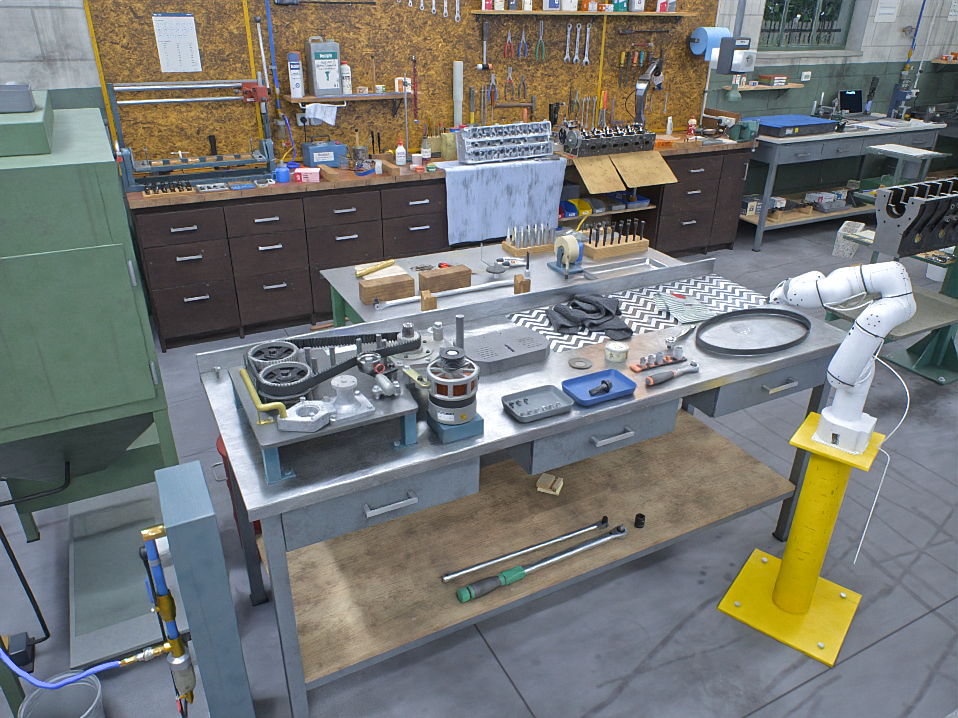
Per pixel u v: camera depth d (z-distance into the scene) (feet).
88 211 5.038
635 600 7.937
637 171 15.747
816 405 7.980
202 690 6.813
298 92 13.505
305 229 13.409
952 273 12.538
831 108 19.457
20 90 5.283
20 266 4.963
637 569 8.369
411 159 14.813
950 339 12.933
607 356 6.998
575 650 7.313
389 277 8.375
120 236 5.203
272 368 5.598
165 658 7.132
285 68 13.821
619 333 7.485
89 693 6.379
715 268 17.846
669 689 6.920
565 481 8.464
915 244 11.037
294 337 6.887
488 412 6.075
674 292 8.640
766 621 7.651
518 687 6.908
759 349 7.131
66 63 12.219
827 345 7.392
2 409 5.293
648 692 6.886
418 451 5.536
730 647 7.384
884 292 6.108
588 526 7.665
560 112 17.091
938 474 10.178
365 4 14.024
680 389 6.534
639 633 7.525
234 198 12.419
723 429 11.141
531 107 16.608
